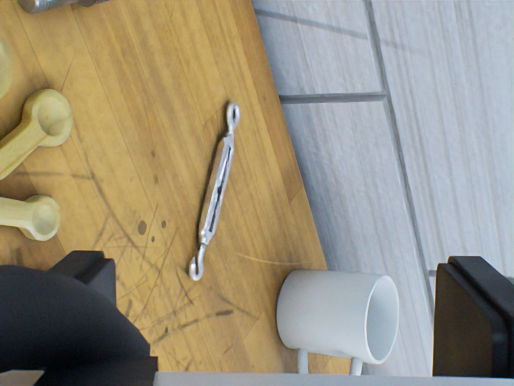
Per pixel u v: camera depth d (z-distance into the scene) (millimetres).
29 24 490
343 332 717
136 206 581
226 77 675
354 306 713
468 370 115
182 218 629
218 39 664
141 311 589
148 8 586
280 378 67
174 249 621
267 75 732
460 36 651
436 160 729
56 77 511
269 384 64
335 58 719
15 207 470
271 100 740
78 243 532
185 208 632
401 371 911
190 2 629
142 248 588
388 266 830
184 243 632
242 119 698
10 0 477
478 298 114
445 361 131
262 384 64
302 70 743
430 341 863
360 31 692
